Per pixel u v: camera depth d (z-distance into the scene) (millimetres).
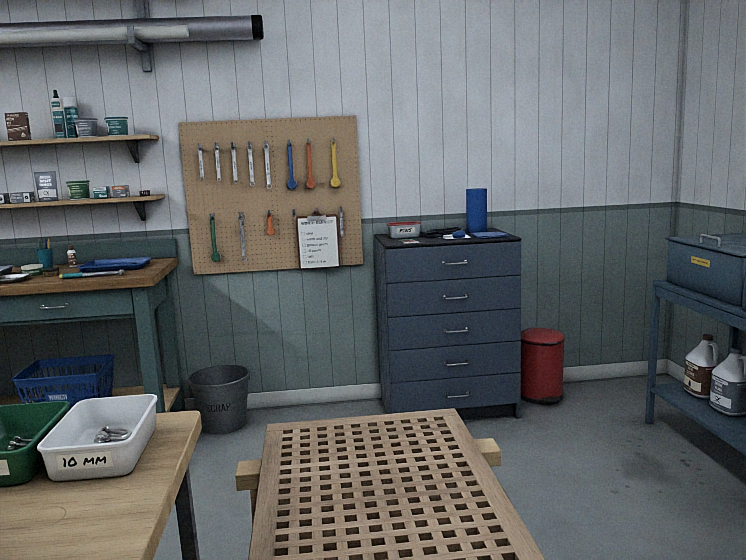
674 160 3502
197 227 3265
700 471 2617
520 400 3451
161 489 1029
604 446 2879
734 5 2960
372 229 3390
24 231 3192
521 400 3451
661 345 3723
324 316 3458
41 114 3090
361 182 3333
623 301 3639
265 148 3221
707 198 3271
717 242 2679
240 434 3182
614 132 3432
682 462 2699
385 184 3350
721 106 3109
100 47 3059
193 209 3244
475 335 3083
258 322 3423
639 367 3729
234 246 3306
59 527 930
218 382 3401
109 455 1056
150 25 2915
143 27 2855
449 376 3111
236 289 3374
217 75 3146
